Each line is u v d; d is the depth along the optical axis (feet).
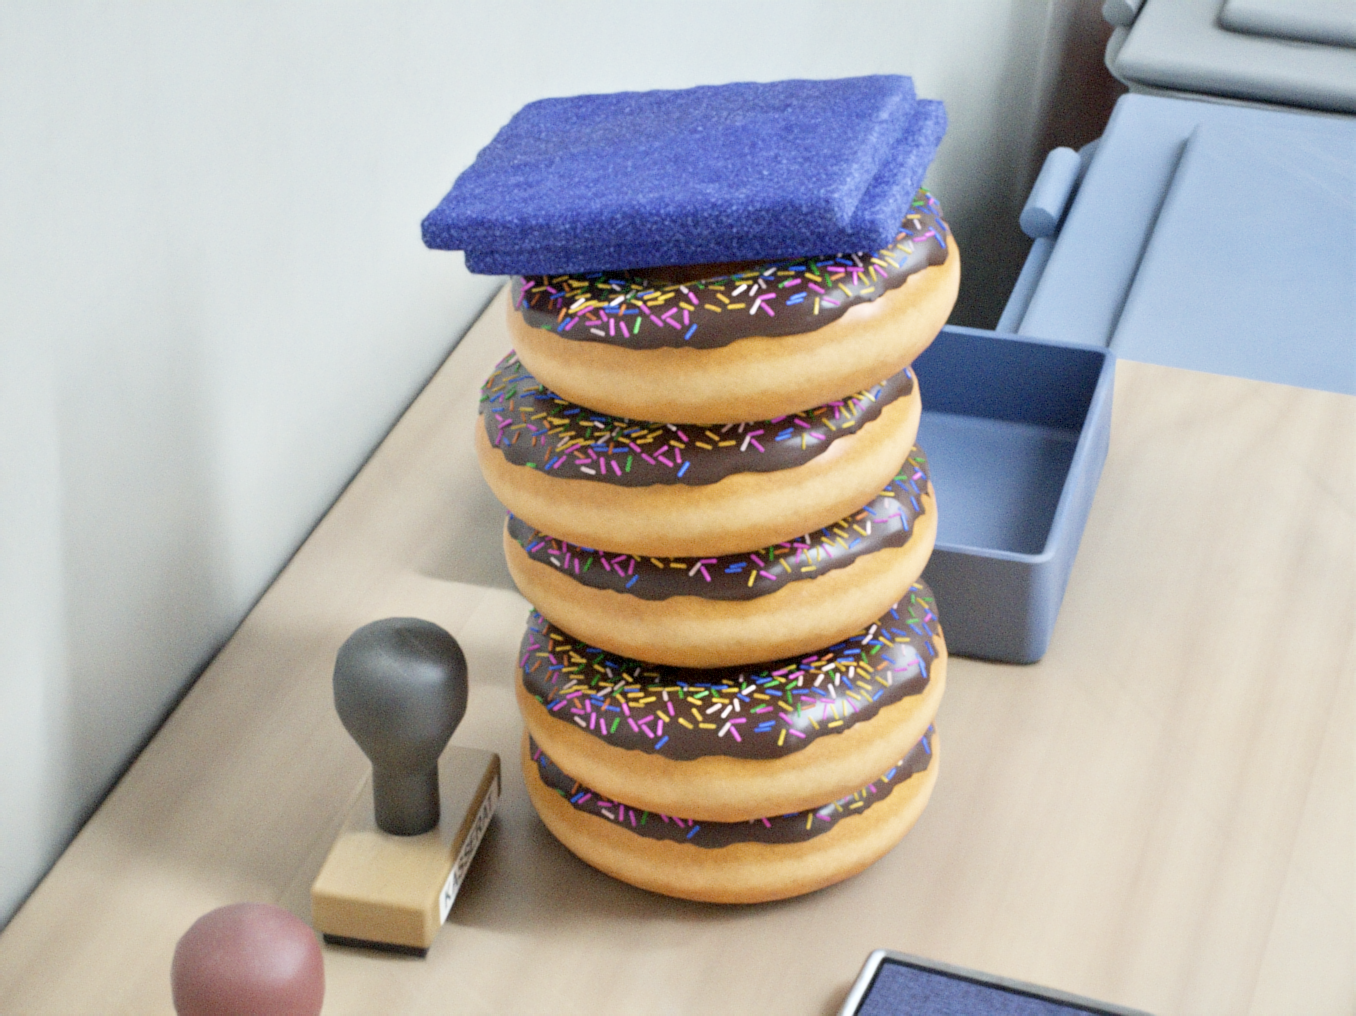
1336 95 5.007
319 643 2.972
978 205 6.074
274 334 3.002
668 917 2.649
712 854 2.603
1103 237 4.586
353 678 2.550
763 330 2.363
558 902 2.665
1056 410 3.240
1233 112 4.922
